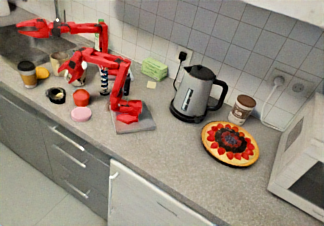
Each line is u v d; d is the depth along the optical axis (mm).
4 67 1028
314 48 840
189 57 1112
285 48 888
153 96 1077
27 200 1461
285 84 949
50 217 1410
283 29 859
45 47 1487
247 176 811
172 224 840
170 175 751
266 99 1035
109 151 796
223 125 974
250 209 711
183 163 801
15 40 1424
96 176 1060
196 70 892
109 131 850
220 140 871
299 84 921
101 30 962
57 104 909
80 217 1443
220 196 726
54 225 1379
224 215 679
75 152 1040
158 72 1159
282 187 727
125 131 851
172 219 820
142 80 1167
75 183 1252
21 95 924
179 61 1154
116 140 823
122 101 860
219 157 832
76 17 1372
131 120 870
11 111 1179
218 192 737
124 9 1170
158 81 1189
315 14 552
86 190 1222
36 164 1433
